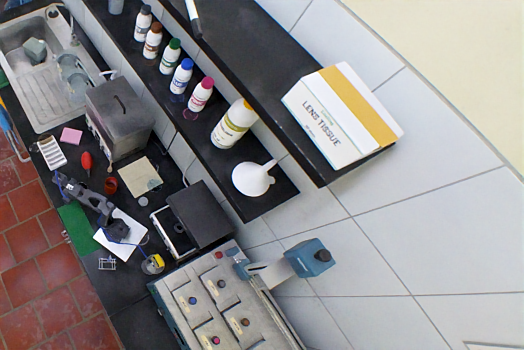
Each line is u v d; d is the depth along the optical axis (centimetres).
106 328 191.0
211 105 87.5
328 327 88.3
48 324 193.2
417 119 46.3
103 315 194.0
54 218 218.7
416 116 46.2
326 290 82.9
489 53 35.5
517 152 36.6
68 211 130.9
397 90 47.3
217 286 99.0
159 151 140.0
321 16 53.4
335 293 80.0
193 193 106.6
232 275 102.6
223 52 59.3
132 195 132.8
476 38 36.1
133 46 96.7
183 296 98.4
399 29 43.9
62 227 216.1
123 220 126.1
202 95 79.7
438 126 43.9
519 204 37.9
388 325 67.6
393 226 57.4
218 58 59.4
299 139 51.7
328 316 86.4
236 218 111.1
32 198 224.8
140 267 121.6
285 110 54.0
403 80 45.8
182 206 105.0
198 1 64.8
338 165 48.3
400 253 58.2
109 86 125.7
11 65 183.8
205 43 60.8
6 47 184.1
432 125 44.6
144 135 125.5
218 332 93.9
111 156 131.8
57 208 131.6
